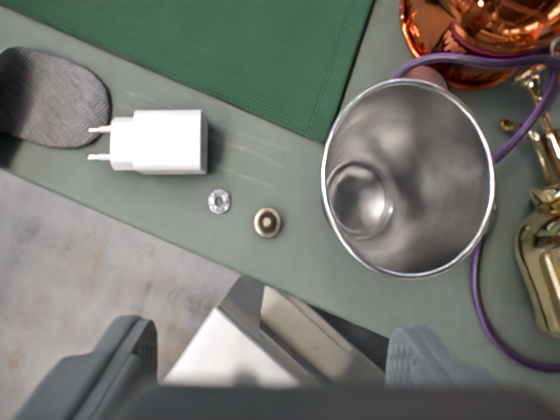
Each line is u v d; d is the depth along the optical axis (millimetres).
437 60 292
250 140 323
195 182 319
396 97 219
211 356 286
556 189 271
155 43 320
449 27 278
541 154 294
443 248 218
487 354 319
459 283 322
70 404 76
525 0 247
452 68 312
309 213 321
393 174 312
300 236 319
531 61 278
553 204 274
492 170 202
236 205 319
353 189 321
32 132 313
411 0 314
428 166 261
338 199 320
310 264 318
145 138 291
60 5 319
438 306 320
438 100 211
